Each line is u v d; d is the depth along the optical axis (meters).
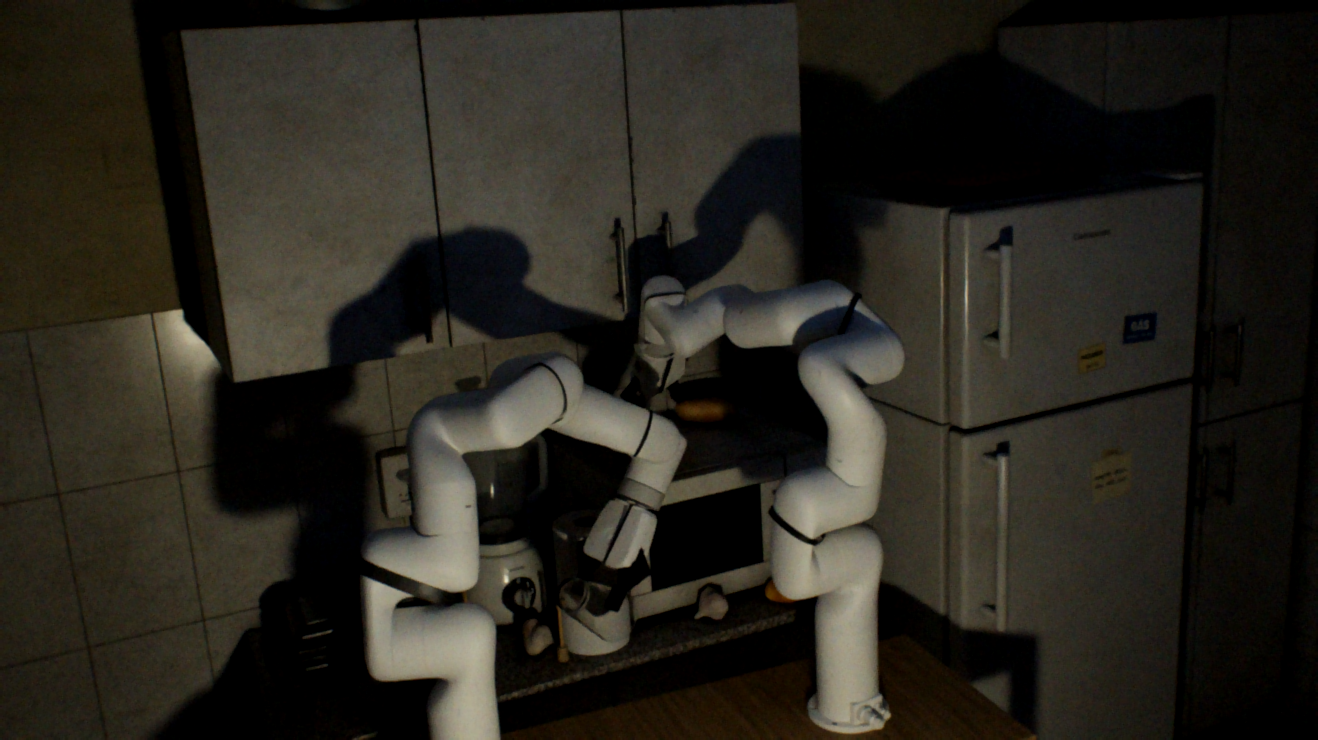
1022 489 2.269
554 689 2.096
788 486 1.734
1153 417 2.387
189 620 2.301
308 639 2.120
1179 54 2.638
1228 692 3.173
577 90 2.098
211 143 1.855
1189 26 2.635
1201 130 2.715
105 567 2.214
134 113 2.084
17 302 2.063
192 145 1.893
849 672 1.835
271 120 1.886
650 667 2.203
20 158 2.022
